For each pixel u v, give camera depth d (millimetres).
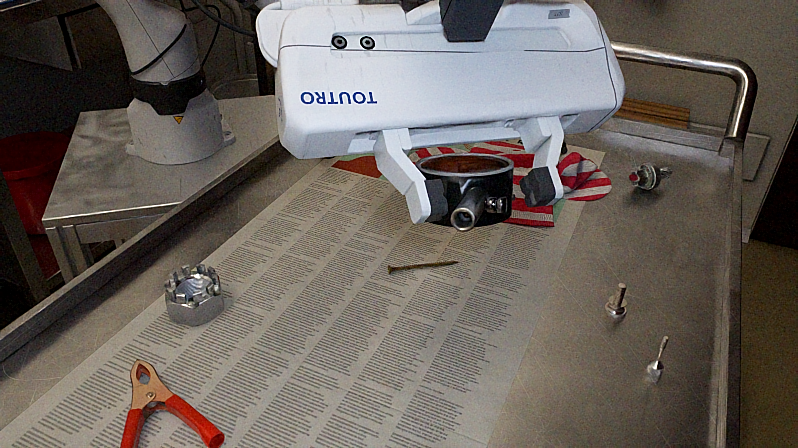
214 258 612
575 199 709
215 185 691
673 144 831
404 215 680
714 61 818
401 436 444
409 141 316
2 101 1769
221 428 448
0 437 439
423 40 335
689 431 451
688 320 548
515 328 537
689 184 744
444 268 604
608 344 523
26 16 1214
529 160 718
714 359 510
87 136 1126
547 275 597
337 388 479
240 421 453
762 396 1568
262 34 322
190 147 1042
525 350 515
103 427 447
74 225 926
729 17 1826
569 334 532
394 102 312
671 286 586
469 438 443
